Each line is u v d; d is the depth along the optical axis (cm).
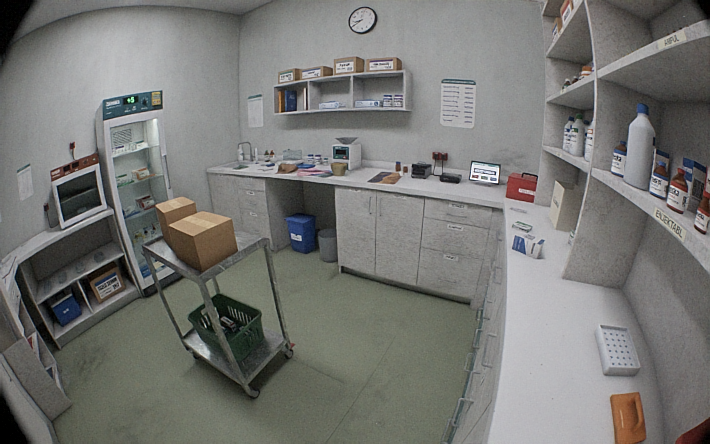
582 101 84.7
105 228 181.4
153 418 89.5
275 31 252.0
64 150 121.6
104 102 119.8
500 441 28.6
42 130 87.9
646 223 48.9
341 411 119.8
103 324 144.1
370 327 183.1
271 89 283.1
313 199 309.6
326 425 111.0
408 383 137.2
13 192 63.6
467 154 216.3
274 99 263.0
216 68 264.6
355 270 245.7
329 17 220.5
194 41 221.7
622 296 55.5
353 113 250.2
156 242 113.6
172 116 232.8
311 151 287.9
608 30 36.2
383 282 235.8
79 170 120.6
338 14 215.5
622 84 39.9
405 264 210.7
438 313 195.3
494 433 30.3
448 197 174.8
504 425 31.2
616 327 42.1
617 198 53.1
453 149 220.5
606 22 35.2
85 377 88.6
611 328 42.9
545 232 102.8
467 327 178.7
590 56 80.4
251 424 105.7
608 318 48.9
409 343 167.8
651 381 25.2
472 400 67.9
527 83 170.4
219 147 304.7
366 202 207.4
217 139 298.8
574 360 40.2
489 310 115.8
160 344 145.1
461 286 194.6
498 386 39.2
